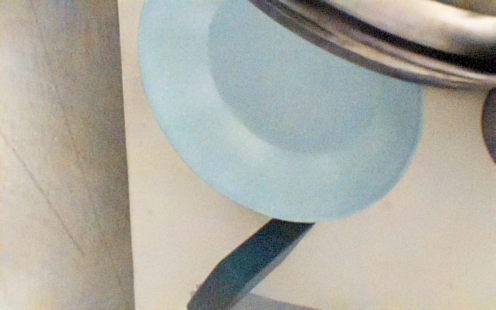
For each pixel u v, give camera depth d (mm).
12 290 478
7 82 437
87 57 483
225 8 315
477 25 172
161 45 328
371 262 318
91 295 541
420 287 308
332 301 337
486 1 169
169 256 391
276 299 357
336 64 292
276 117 317
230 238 361
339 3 170
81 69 482
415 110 262
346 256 325
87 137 500
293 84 307
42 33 449
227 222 359
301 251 338
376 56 175
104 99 505
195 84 333
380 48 166
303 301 347
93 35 483
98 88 498
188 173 364
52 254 500
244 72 320
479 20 171
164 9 319
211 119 333
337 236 324
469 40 172
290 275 347
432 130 282
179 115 335
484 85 188
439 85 183
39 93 458
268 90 315
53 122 473
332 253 328
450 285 299
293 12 178
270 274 354
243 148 328
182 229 379
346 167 299
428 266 302
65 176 492
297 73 304
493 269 286
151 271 404
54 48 459
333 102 299
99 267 541
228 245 364
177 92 334
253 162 325
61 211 497
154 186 381
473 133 273
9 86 439
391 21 169
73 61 474
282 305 344
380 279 318
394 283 314
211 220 365
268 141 324
